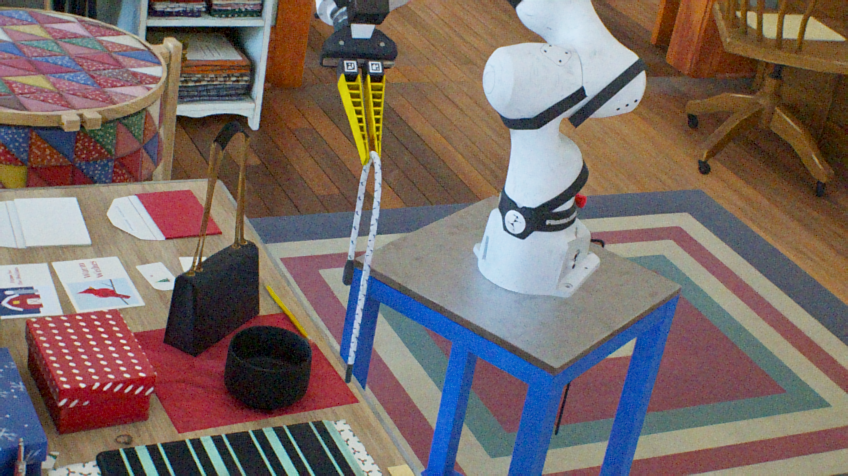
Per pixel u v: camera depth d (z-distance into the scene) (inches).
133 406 67.92
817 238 170.60
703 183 179.52
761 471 125.02
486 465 118.84
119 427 67.93
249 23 163.84
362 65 67.53
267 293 81.08
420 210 158.86
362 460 68.77
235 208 89.60
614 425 96.20
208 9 162.53
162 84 98.24
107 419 67.55
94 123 91.61
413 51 204.19
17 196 86.26
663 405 131.70
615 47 83.09
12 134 91.00
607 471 97.69
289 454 68.03
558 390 81.72
